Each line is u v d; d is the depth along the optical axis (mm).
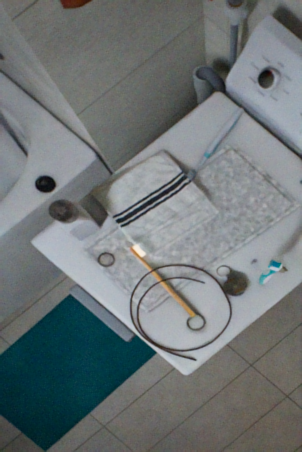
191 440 1531
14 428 1526
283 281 691
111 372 1528
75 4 566
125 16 693
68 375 1527
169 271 686
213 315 688
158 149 699
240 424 1535
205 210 686
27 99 1008
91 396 1524
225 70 942
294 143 712
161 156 687
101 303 692
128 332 688
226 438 1532
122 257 686
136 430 1530
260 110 701
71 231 636
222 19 796
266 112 695
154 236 682
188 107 1085
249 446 1532
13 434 1526
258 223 691
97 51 714
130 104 903
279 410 1538
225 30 818
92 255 686
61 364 1528
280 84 658
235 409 1537
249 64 665
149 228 680
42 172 1001
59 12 603
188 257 687
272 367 1545
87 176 1038
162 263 687
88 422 1530
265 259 693
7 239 1026
